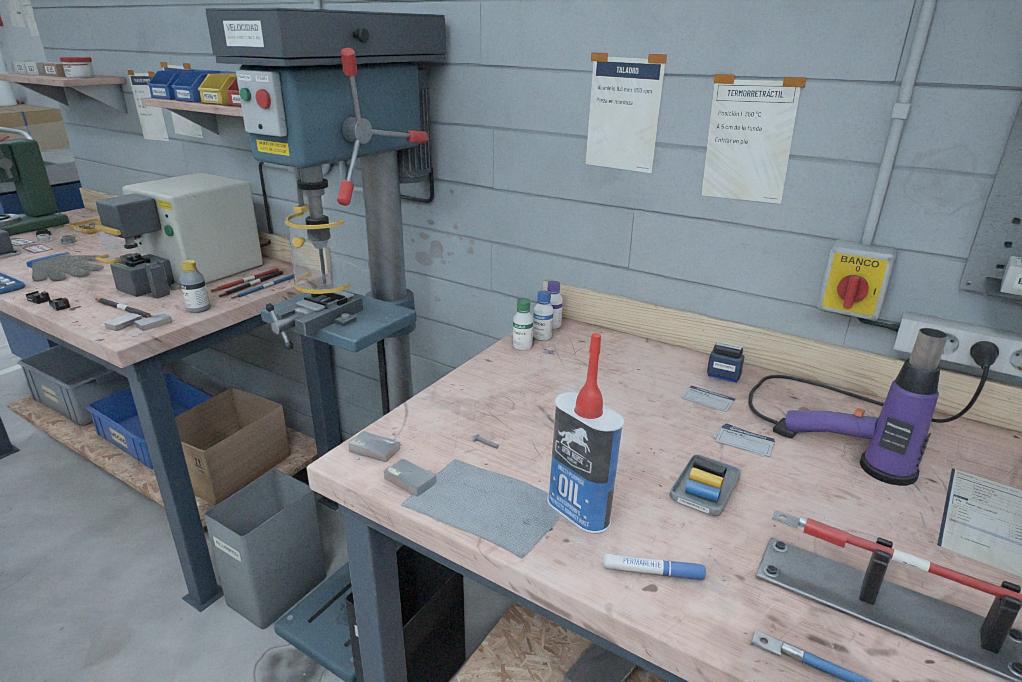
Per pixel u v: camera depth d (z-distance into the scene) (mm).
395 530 917
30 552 2036
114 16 2063
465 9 1385
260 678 1648
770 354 1275
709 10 1130
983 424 1113
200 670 1667
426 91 1443
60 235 2244
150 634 1765
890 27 1002
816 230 1166
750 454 1026
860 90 1053
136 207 1675
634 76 1240
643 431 1083
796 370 1259
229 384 2520
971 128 993
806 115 1108
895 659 691
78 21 2181
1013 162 968
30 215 2317
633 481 961
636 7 1194
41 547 2056
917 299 1118
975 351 1046
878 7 1001
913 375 905
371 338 1361
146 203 1694
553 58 1317
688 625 728
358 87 1261
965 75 974
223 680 1642
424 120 1458
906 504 920
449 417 1116
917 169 1051
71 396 2274
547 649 1504
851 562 818
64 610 1835
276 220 1995
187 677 1649
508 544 838
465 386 1214
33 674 1652
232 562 1717
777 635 717
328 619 1768
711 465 959
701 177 1243
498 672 1449
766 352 1278
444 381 1231
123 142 2302
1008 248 1010
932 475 982
